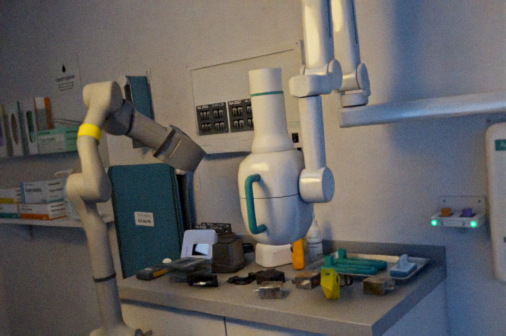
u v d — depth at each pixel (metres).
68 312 2.516
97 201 1.100
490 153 1.193
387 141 1.436
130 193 1.956
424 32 1.336
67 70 2.250
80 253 2.387
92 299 2.381
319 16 1.076
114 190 2.017
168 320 1.431
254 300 1.252
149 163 2.025
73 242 2.408
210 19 1.746
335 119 1.521
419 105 1.212
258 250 1.541
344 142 1.514
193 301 1.329
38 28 2.338
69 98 2.273
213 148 1.740
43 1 2.288
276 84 1.072
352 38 1.223
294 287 1.317
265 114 1.074
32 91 2.436
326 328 1.099
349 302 1.171
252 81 1.081
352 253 1.507
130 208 1.966
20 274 2.741
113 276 1.140
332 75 1.070
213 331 1.333
